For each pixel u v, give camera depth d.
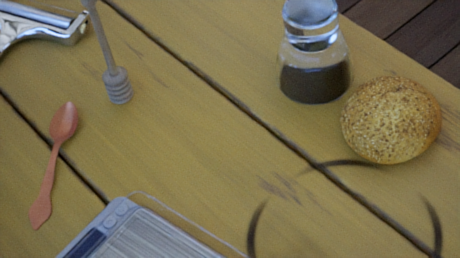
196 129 0.647
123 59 0.707
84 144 0.650
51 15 0.732
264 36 0.706
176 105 0.666
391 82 0.611
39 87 0.696
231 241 0.577
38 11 0.738
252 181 0.609
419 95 0.602
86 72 0.702
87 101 0.679
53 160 0.635
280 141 0.631
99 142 0.649
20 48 0.731
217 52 0.700
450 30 2.016
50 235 0.596
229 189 0.607
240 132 0.641
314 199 0.593
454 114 0.629
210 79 0.682
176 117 0.658
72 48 0.723
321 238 0.571
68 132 0.658
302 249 0.567
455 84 1.901
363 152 0.598
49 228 0.601
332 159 0.614
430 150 0.610
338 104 0.648
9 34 0.729
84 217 0.604
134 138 0.648
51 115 0.674
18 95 0.693
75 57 0.715
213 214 0.594
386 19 2.063
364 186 0.595
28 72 0.710
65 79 0.699
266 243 0.573
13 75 0.710
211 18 0.728
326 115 0.642
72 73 0.703
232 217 0.590
